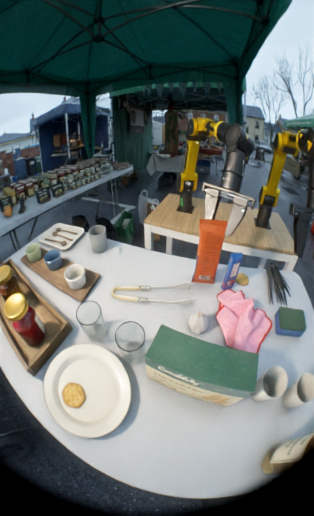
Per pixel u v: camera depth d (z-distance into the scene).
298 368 0.133
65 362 0.221
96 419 0.134
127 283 0.458
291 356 0.169
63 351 0.238
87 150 3.191
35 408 0.112
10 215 0.838
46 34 1.091
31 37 0.977
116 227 1.748
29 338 0.219
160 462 0.068
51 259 0.498
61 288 0.403
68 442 0.077
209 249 0.379
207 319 0.303
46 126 5.316
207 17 1.051
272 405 0.100
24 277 0.385
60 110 4.214
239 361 0.147
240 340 0.242
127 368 0.240
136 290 0.434
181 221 0.734
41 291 0.392
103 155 3.688
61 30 1.182
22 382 0.147
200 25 1.291
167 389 0.199
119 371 0.222
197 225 0.696
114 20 1.362
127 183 4.035
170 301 0.382
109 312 0.365
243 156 0.337
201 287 0.429
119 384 0.200
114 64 2.235
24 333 0.211
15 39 0.838
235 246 0.578
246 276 0.430
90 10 1.168
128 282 0.461
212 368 0.150
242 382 0.118
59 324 0.305
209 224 0.371
